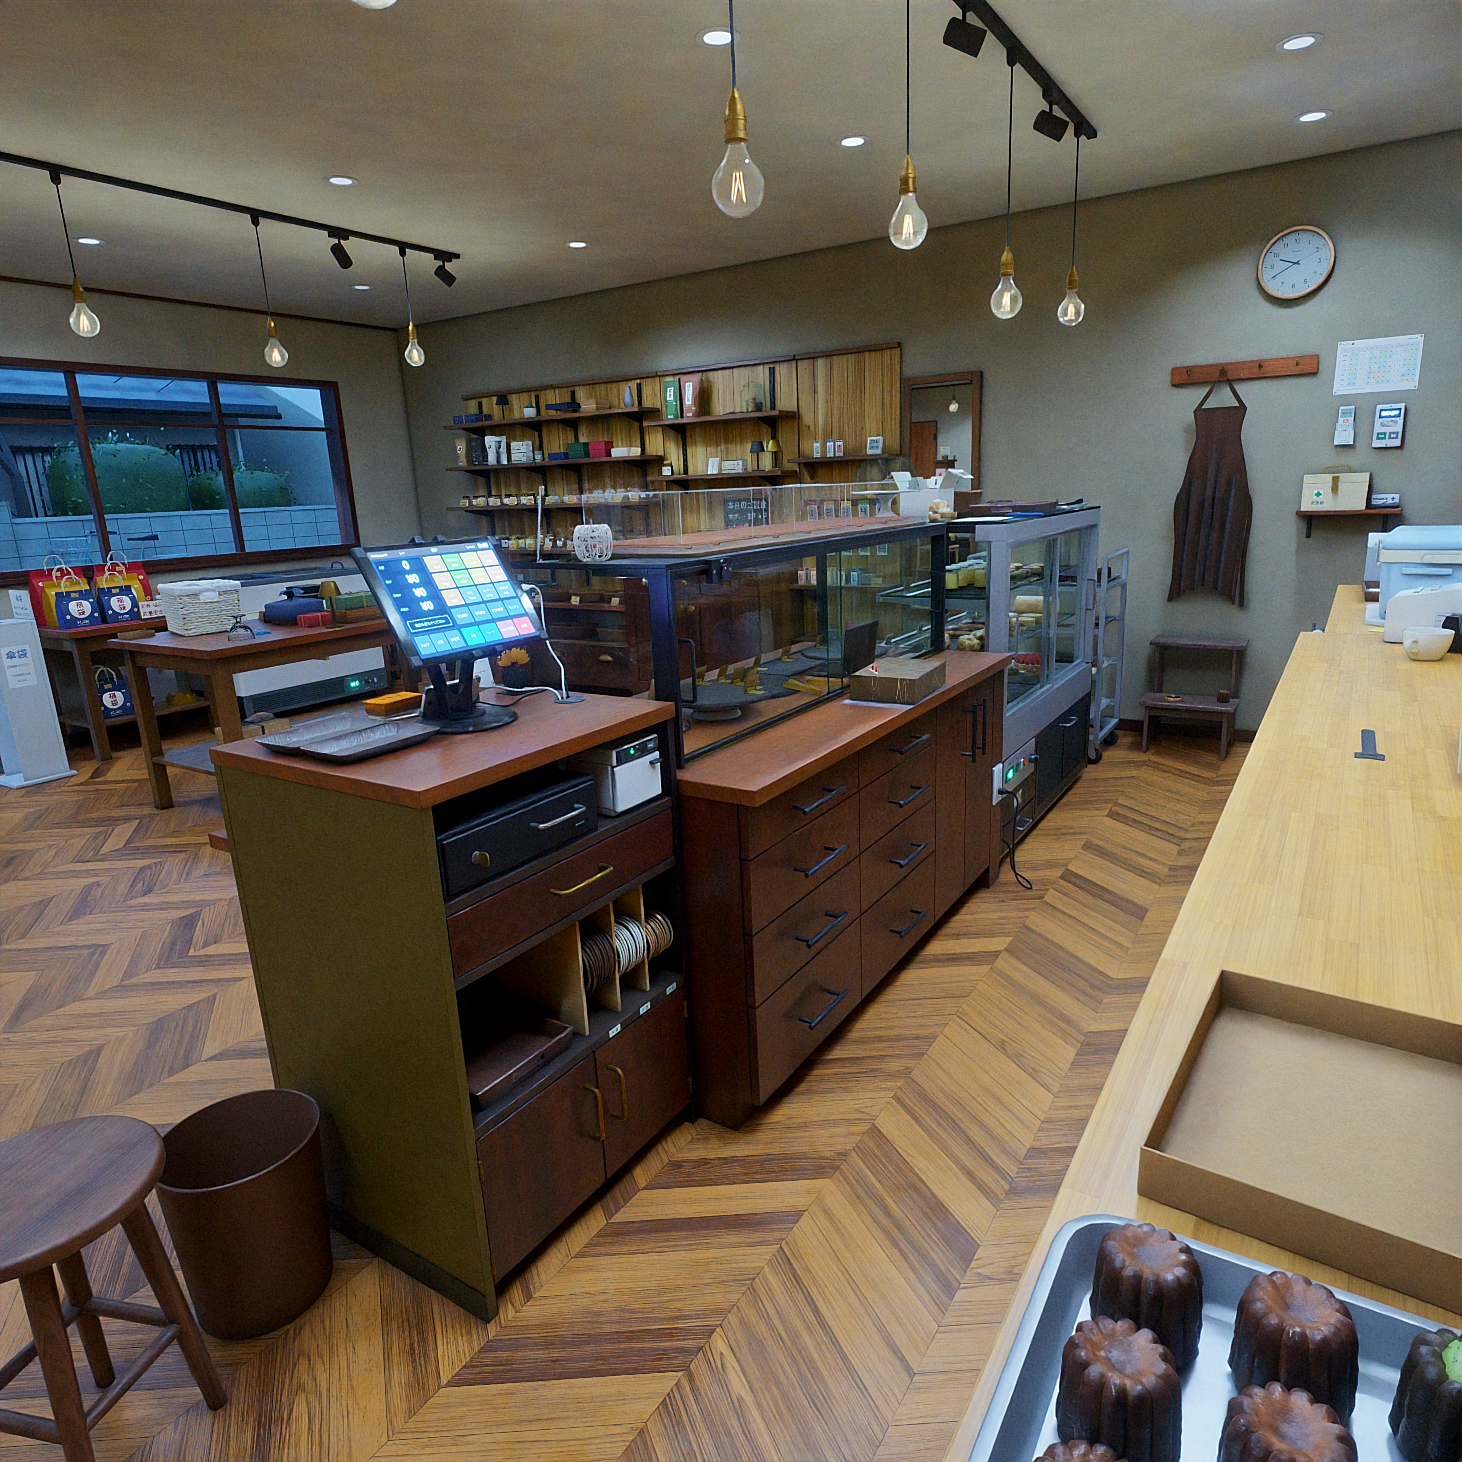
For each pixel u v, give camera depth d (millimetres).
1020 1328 467
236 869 1623
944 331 4860
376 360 6858
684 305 5634
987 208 4462
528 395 6407
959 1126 1942
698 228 4601
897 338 4998
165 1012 2509
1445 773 1351
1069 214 4430
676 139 3414
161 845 3756
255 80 2800
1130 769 4206
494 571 1717
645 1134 1842
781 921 1899
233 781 1561
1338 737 1549
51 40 2514
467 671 1692
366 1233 1673
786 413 5286
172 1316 1336
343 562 6799
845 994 2091
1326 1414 395
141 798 4379
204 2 2356
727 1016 1890
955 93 3107
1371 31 2782
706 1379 1414
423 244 4685
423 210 4132
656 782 1768
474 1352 1475
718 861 1809
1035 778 3422
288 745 1561
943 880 2680
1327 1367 427
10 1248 1120
